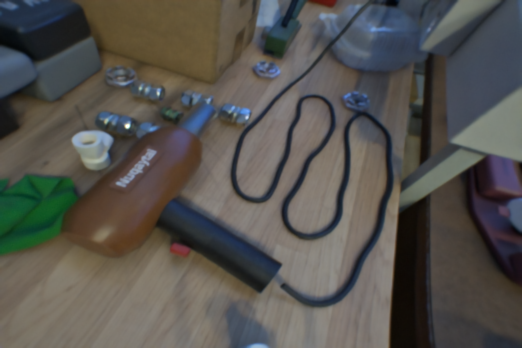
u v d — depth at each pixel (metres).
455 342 0.341
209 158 0.451
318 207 0.424
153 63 0.566
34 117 0.450
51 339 0.289
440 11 0.472
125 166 0.327
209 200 0.404
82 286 0.318
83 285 0.318
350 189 0.453
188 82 0.558
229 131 0.494
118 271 0.331
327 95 0.598
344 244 0.393
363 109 0.576
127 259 0.341
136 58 0.569
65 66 0.462
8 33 0.395
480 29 0.428
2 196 0.346
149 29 0.508
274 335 0.315
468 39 0.445
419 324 0.364
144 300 0.317
